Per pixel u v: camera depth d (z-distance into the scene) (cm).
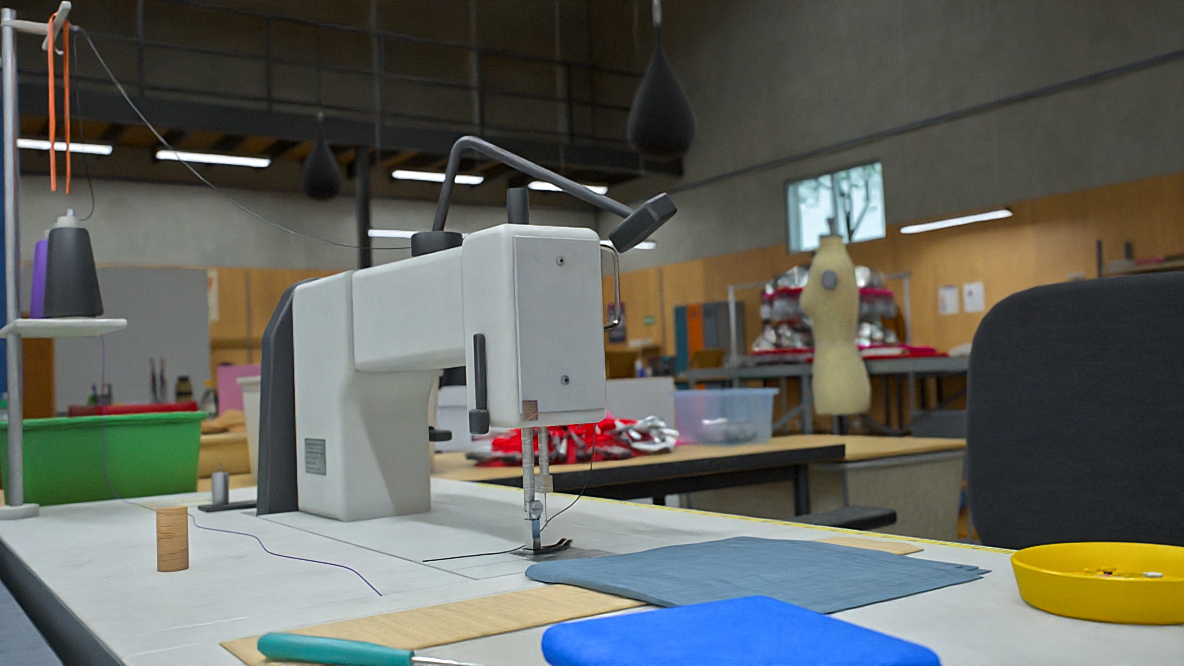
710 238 1401.5
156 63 1266.1
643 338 1523.0
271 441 110.2
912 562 64.7
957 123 1081.8
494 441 184.3
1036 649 45.7
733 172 1363.2
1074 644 46.2
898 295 1144.2
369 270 94.3
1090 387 145.3
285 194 1345.7
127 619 59.5
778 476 203.3
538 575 65.4
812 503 222.1
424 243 87.3
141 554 83.8
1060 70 987.8
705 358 1091.1
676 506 329.9
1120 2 940.0
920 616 52.5
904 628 50.3
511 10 1554.8
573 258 75.6
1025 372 152.3
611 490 180.9
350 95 1403.8
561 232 75.7
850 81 1199.4
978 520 154.4
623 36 1559.6
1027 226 1015.9
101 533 97.8
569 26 1612.2
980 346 157.4
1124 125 937.8
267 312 1322.3
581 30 1624.5
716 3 1388.0
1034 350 151.7
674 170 1438.4
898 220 1144.9
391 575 69.9
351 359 97.1
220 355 1286.5
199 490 159.6
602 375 76.4
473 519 97.0
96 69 1227.8
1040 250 1004.8
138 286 780.0
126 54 1247.5
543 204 1565.9
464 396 292.1
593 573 64.0
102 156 1206.8
